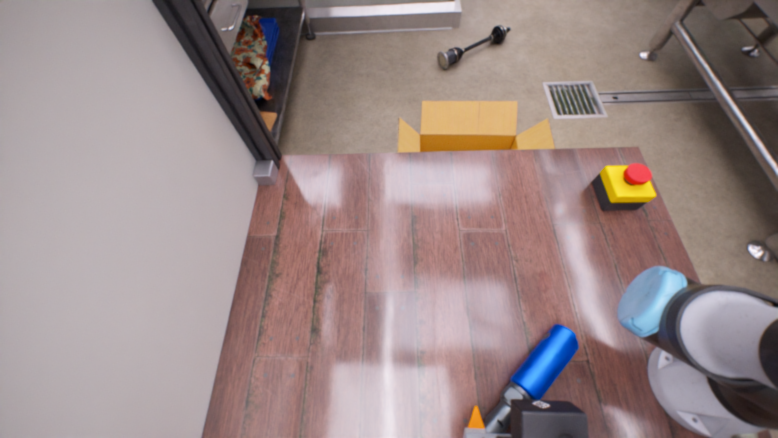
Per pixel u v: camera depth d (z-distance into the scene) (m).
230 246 0.570
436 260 0.590
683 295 0.335
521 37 2.186
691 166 1.648
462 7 2.378
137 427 0.363
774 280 1.366
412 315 0.547
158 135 0.402
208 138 0.509
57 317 0.280
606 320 0.529
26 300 0.257
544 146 1.310
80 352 0.300
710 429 0.432
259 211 0.657
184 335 0.445
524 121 1.840
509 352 0.513
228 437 0.478
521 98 1.924
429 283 0.571
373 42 2.237
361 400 0.492
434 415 0.478
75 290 0.296
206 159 0.502
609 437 0.456
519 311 0.542
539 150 0.695
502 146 1.521
